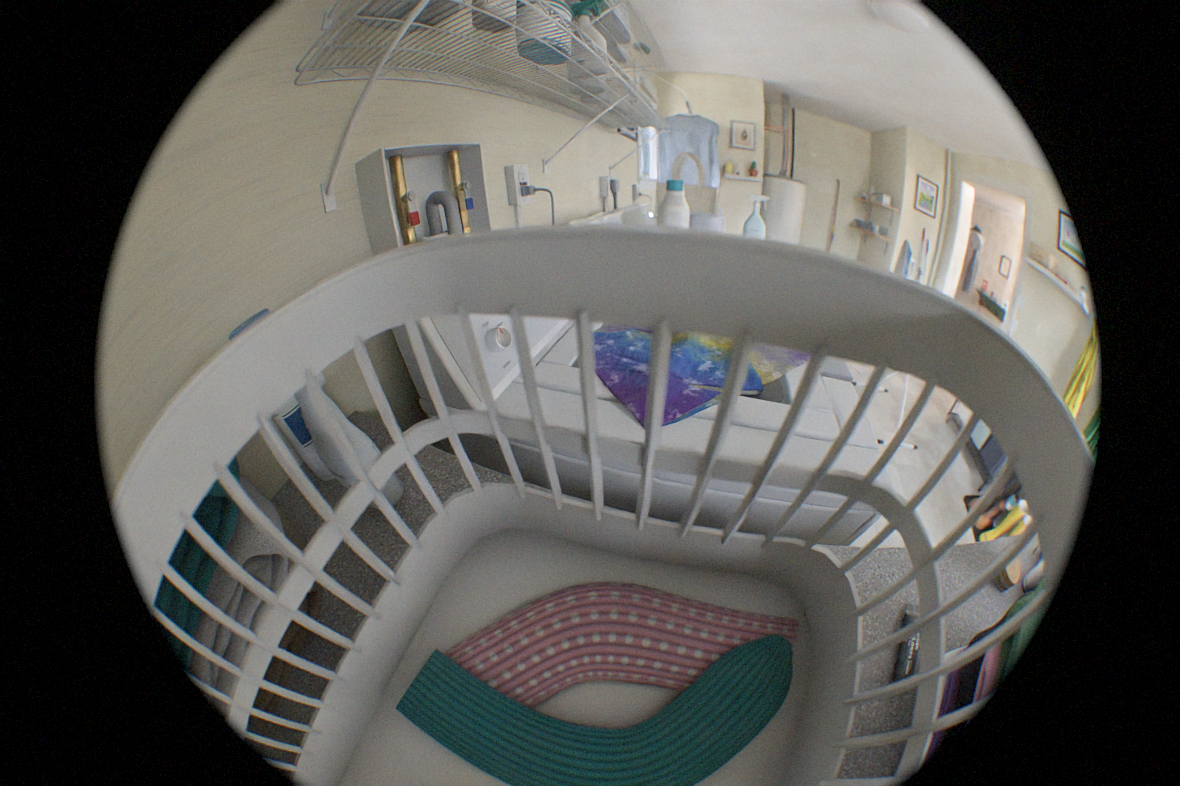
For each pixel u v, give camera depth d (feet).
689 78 5.758
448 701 0.390
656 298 0.440
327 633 0.324
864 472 0.914
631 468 1.134
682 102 6.381
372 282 0.490
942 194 4.047
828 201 8.444
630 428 1.226
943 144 2.776
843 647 0.369
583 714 0.429
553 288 0.482
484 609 0.655
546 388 1.492
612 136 4.074
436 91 1.172
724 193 7.834
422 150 1.186
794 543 0.592
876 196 6.314
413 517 0.894
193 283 0.365
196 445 0.168
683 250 0.393
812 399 1.281
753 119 5.982
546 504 0.783
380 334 1.484
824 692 0.316
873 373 0.372
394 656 0.470
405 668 0.467
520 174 2.167
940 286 5.486
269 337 0.316
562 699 0.463
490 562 0.775
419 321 1.083
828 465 0.467
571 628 0.605
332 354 0.451
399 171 1.100
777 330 0.402
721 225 3.855
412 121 1.151
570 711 0.435
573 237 0.432
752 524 1.116
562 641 0.576
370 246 1.264
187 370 0.404
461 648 0.538
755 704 0.368
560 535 0.845
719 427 0.507
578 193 3.482
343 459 0.730
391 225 1.141
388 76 0.814
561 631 0.598
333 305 0.436
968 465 3.266
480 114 1.611
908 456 4.000
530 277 0.484
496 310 0.535
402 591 0.563
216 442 0.210
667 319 0.451
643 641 0.569
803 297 0.365
